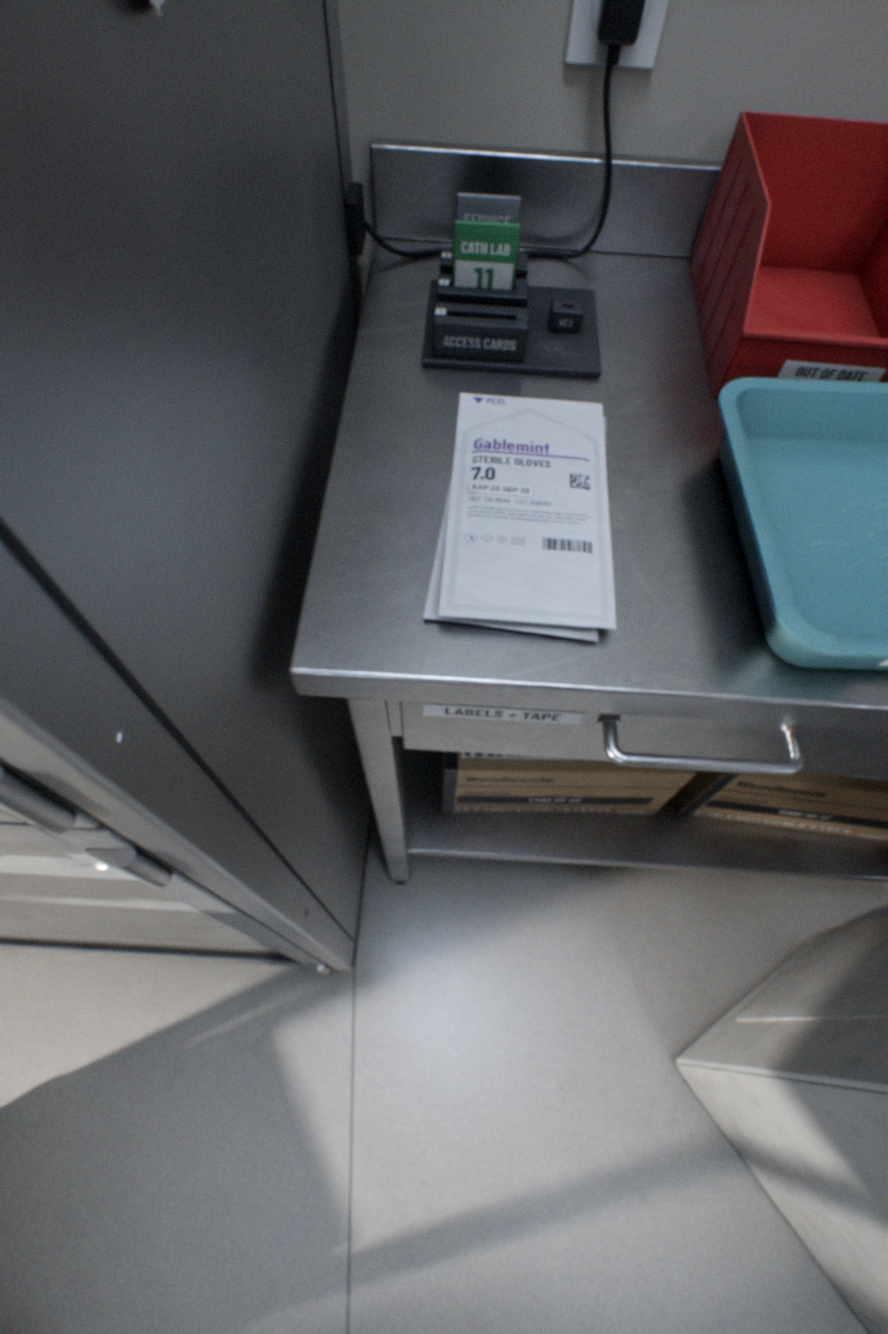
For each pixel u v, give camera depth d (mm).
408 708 534
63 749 235
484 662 473
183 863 392
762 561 460
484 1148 1105
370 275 706
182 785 342
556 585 487
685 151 673
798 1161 894
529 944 1266
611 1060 1175
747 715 488
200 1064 1150
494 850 1129
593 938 1275
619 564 522
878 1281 866
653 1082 1161
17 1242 1025
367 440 581
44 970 1213
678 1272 1036
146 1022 1178
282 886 578
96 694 253
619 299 701
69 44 212
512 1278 1025
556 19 590
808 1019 887
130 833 333
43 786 279
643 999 1226
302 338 528
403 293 692
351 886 1048
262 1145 1096
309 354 554
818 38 593
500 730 564
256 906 529
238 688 423
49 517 217
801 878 1347
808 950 1166
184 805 346
